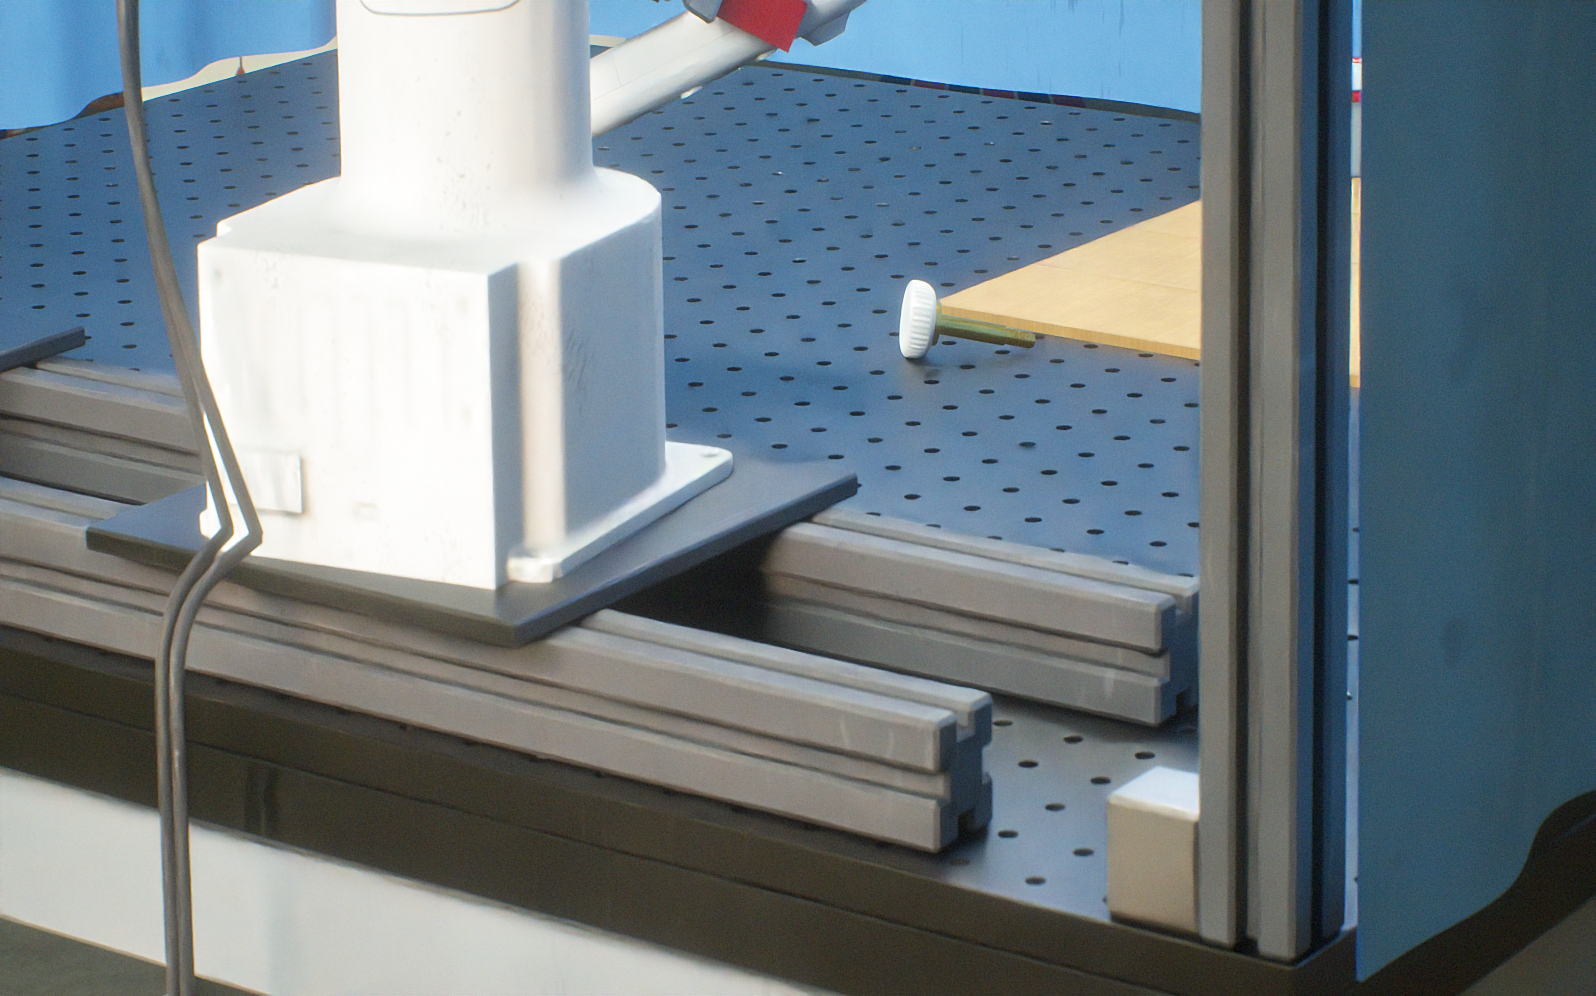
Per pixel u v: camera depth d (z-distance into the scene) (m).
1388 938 1.208
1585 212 1.287
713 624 1.479
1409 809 1.210
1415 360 1.189
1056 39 2.251
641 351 1.434
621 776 1.357
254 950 1.454
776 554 1.459
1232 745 1.211
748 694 1.320
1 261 1.979
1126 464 1.651
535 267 1.382
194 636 1.451
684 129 2.199
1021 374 1.769
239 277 1.404
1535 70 1.231
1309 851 1.211
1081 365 1.779
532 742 1.373
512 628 1.351
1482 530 1.223
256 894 1.450
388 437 1.389
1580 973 1.380
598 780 1.354
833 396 1.745
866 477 1.643
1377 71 1.160
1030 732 1.385
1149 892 1.235
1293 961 1.212
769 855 1.308
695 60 1.743
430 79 1.407
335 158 2.157
